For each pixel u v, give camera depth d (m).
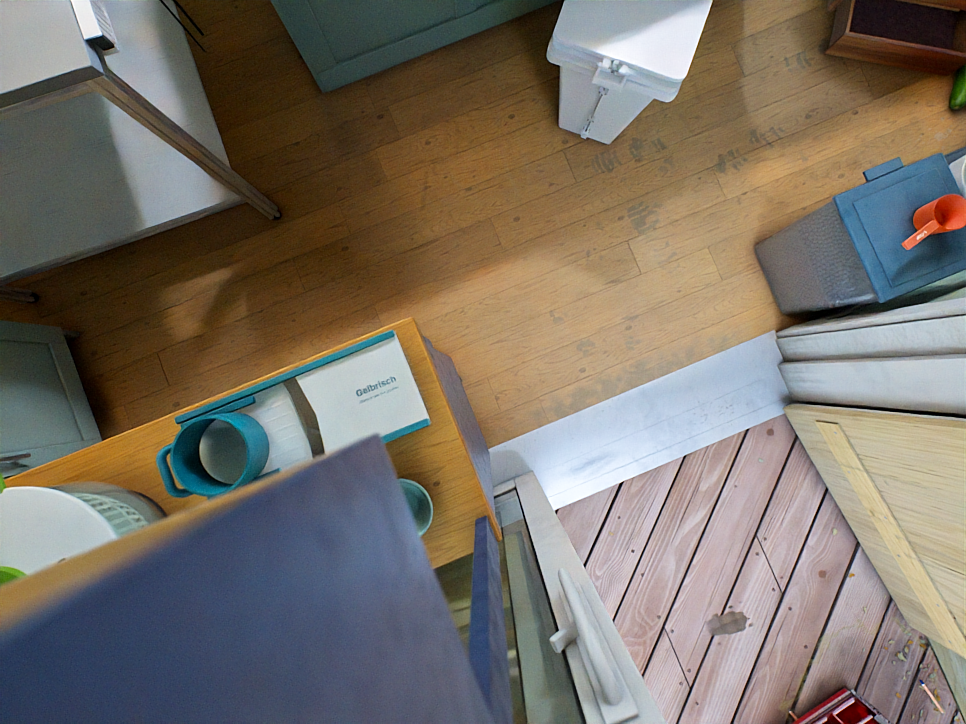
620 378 1.599
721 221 1.631
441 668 0.227
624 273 1.620
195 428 0.573
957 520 1.126
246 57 1.668
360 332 1.609
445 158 1.646
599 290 1.617
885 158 1.643
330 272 1.622
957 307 0.997
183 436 0.559
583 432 1.584
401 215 1.633
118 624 0.079
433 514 0.690
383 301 1.616
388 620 0.188
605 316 1.612
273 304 1.616
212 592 0.102
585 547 1.567
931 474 1.127
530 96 1.658
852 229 1.205
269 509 0.136
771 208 1.633
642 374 1.600
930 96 1.655
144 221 1.400
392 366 0.606
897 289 1.196
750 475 1.579
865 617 1.552
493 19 1.638
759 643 1.547
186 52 1.430
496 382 1.599
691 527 1.570
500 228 1.630
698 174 1.641
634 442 1.582
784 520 1.571
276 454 0.606
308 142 1.649
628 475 1.577
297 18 1.337
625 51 1.147
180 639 0.090
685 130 1.650
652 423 1.585
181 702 0.085
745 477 1.579
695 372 1.595
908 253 1.199
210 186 1.406
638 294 1.616
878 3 1.651
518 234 1.629
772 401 1.589
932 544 1.243
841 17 1.625
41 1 0.834
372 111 1.656
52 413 1.382
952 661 1.543
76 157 1.411
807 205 1.634
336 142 1.649
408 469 0.694
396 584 0.213
